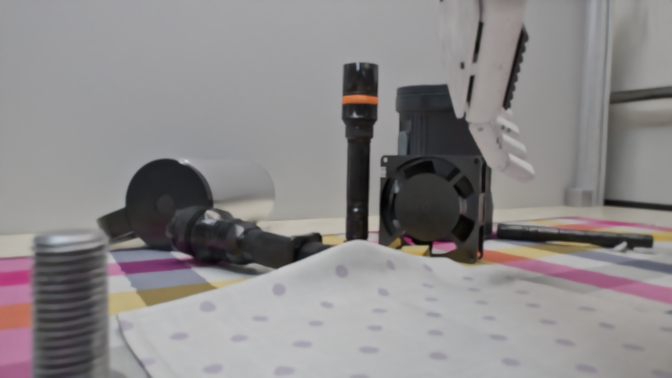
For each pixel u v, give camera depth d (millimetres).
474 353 214
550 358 211
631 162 1203
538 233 535
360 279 302
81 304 132
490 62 267
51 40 543
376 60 770
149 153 604
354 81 455
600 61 1012
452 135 520
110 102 578
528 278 375
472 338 233
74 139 561
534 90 970
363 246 313
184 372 195
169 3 605
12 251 443
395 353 213
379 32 769
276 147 691
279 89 688
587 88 1036
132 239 518
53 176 552
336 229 621
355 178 466
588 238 510
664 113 1137
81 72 560
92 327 134
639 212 924
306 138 715
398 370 196
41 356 132
